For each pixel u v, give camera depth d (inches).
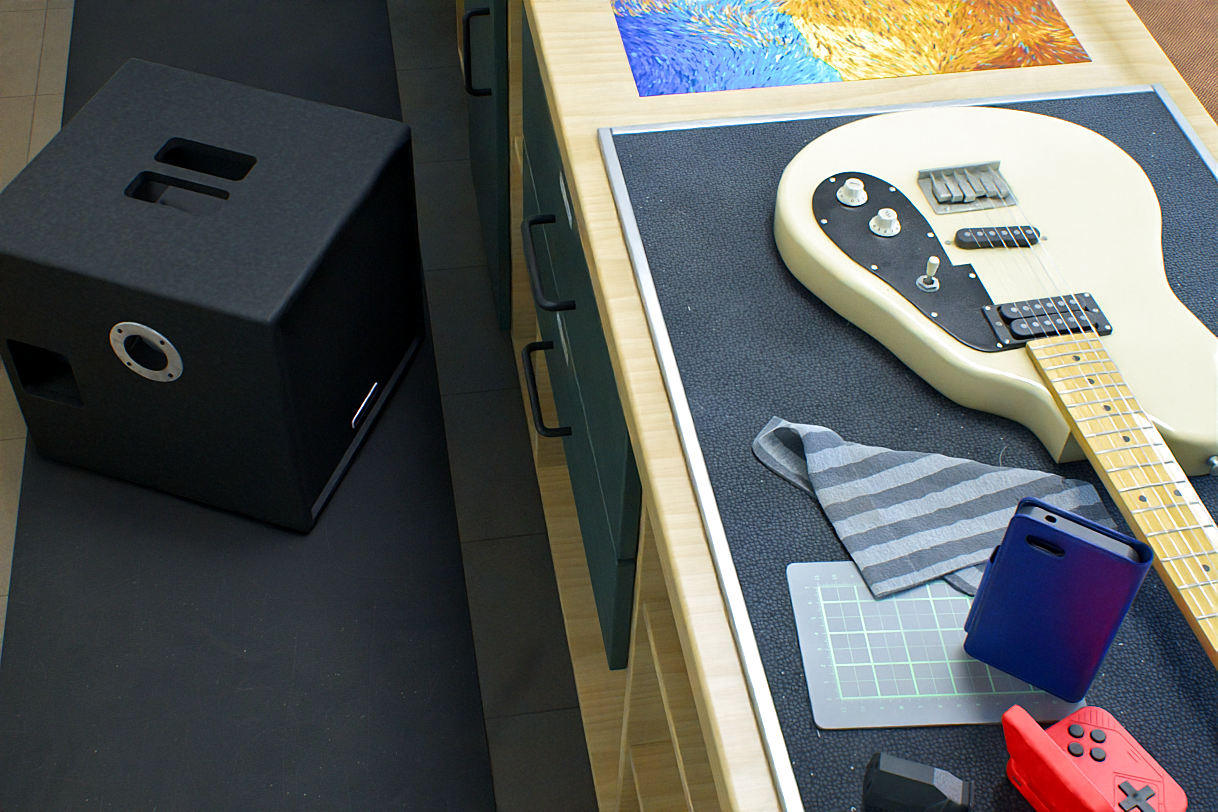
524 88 67.02
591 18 60.58
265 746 79.82
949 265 47.95
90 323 80.87
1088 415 43.37
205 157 86.59
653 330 48.12
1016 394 45.00
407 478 92.42
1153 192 50.91
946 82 58.29
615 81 57.74
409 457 93.56
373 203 85.88
